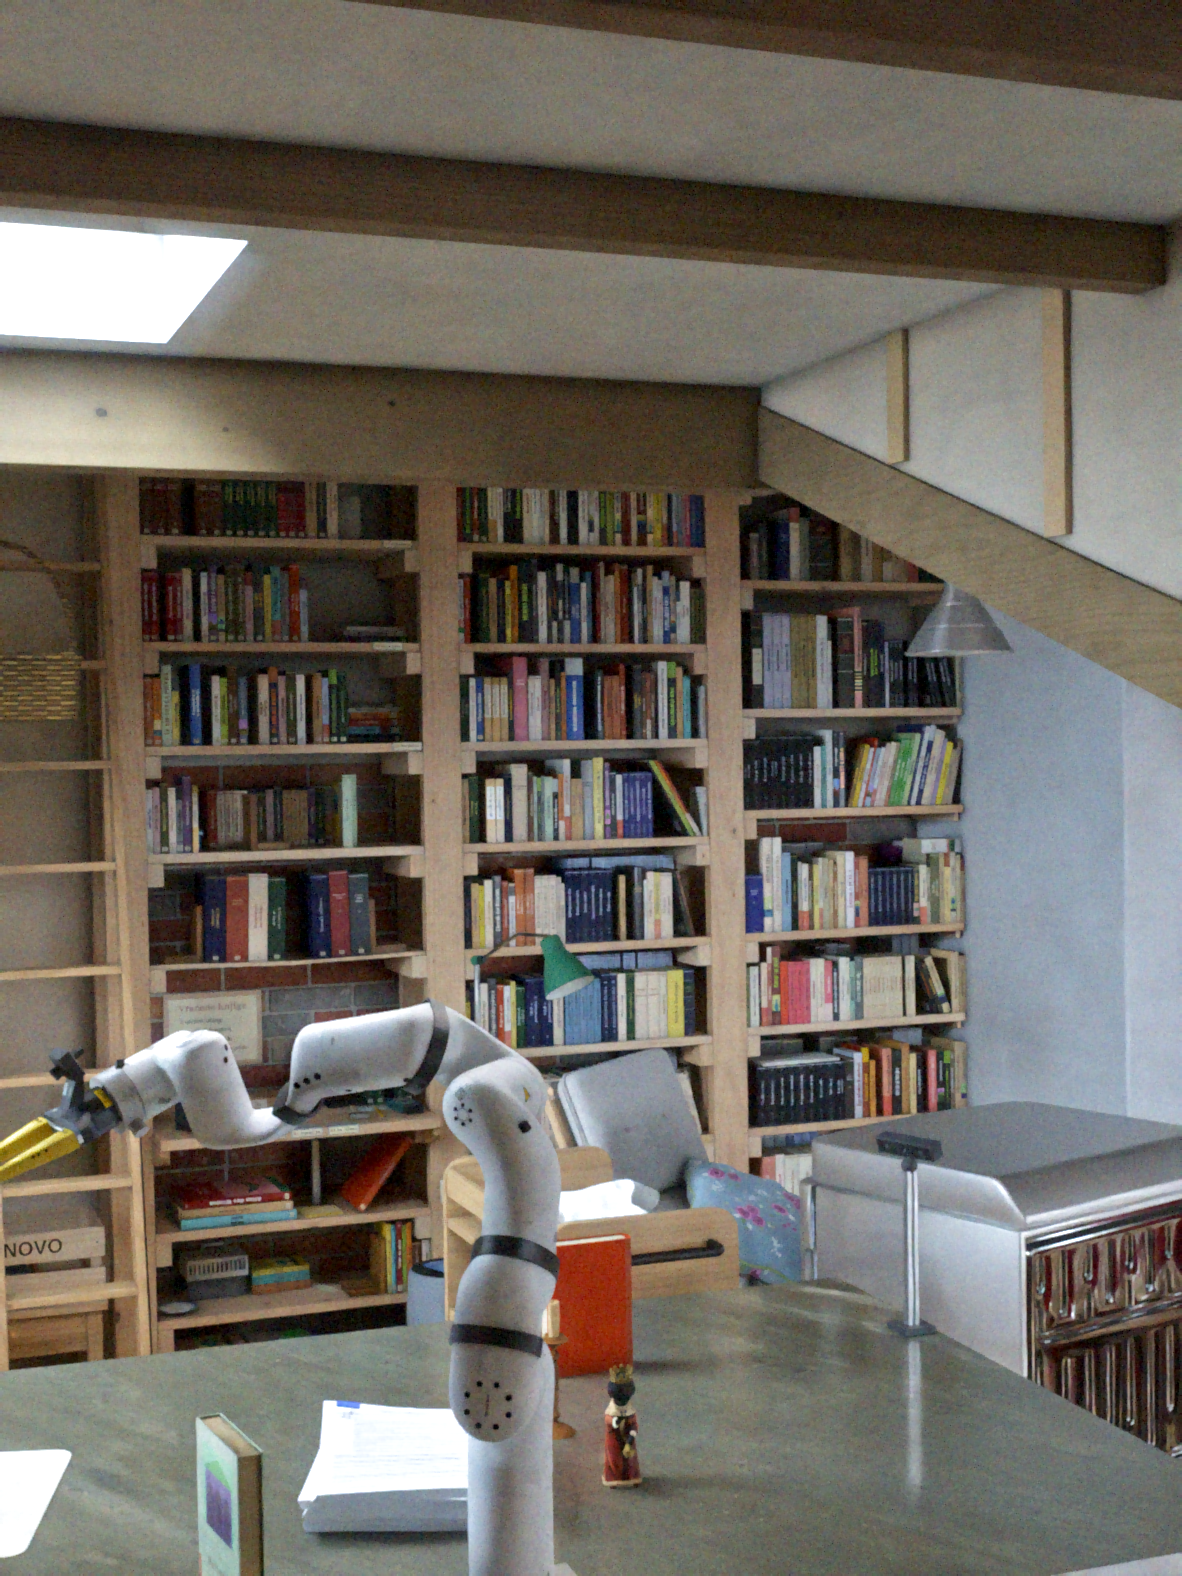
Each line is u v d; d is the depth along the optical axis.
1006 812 6.320
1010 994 6.325
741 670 6.324
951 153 2.649
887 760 6.427
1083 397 3.241
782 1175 6.322
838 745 6.368
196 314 3.537
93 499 5.786
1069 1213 3.993
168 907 5.934
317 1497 2.494
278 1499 2.645
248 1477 2.187
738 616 6.218
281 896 5.755
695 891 6.481
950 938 6.628
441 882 5.892
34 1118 5.807
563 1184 4.575
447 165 2.634
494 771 6.289
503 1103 2.186
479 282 3.332
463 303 3.485
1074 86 2.111
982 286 3.421
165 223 2.932
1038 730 6.161
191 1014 5.956
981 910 6.455
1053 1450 2.780
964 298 3.511
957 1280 4.030
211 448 3.925
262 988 6.043
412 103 2.410
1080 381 3.248
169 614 5.612
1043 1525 2.514
